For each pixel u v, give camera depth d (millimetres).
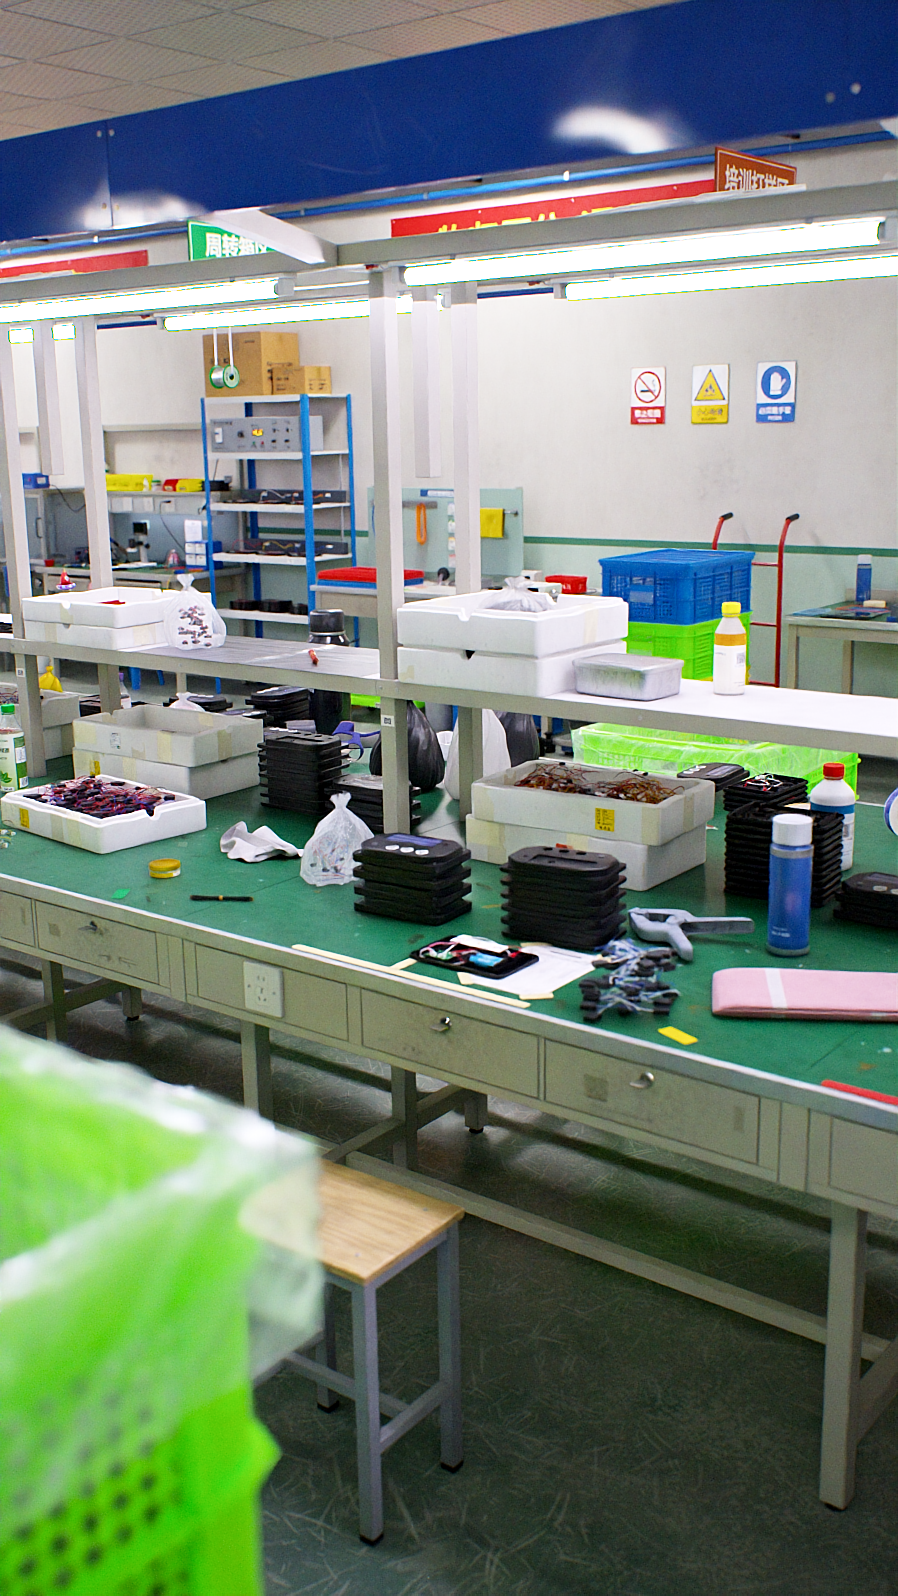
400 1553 2249
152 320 4658
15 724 3998
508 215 8028
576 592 7873
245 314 3686
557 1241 2864
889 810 3152
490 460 8410
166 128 2278
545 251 2548
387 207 8499
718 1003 2268
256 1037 2916
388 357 2959
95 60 6614
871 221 2238
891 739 2466
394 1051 2472
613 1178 3347
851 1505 2329
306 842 3252
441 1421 2409
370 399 8840
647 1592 2165
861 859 3046
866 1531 2274
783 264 2848
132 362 9991
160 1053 4066
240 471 9527
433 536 8542
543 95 1882
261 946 2613
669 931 2554
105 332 10092
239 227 2617
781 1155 2061
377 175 2059
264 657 3409
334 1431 2525
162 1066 3983
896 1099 1975
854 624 6572
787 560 7453
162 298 3118
